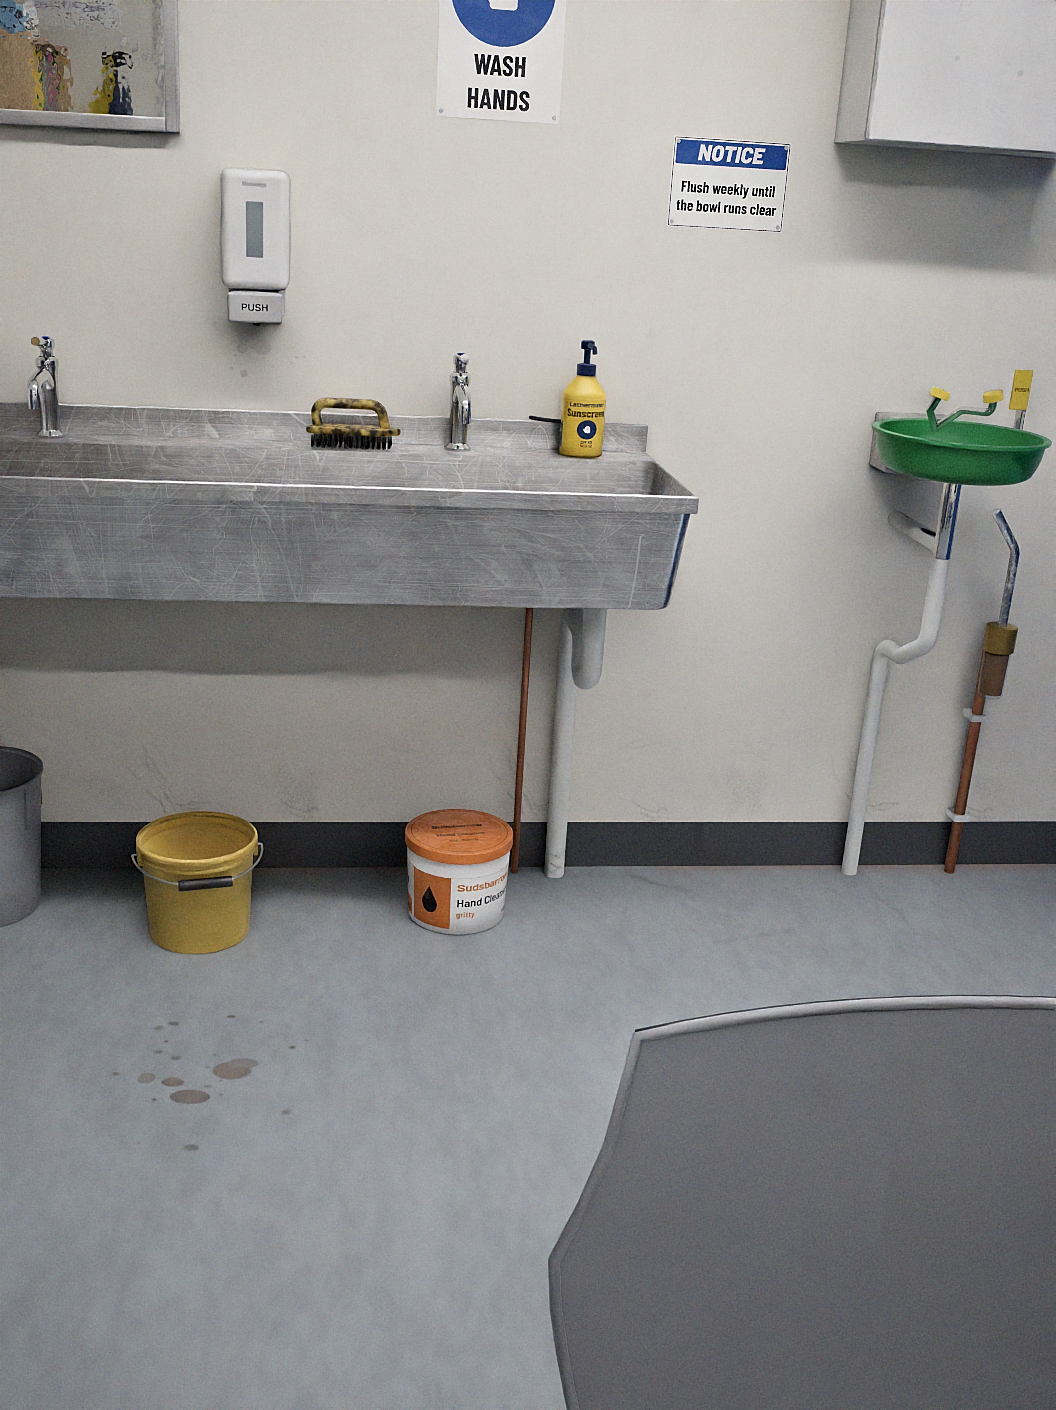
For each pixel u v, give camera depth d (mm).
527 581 2229
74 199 2328
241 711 2674
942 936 2676
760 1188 920
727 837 2892
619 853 2875
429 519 2165
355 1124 2042
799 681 2790
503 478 2467
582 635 2423
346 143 2348
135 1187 1886
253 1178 1917
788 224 2480
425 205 2398
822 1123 922
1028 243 2541
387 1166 1957
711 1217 913
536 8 2309
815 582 2721
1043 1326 974
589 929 2629
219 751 2696
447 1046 2242
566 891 2768
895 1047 923
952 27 2235
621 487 2497
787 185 2457
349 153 2354
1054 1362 975
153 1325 1659
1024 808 2953
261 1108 2064
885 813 2917
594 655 2420
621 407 2558
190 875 2401
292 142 2338
